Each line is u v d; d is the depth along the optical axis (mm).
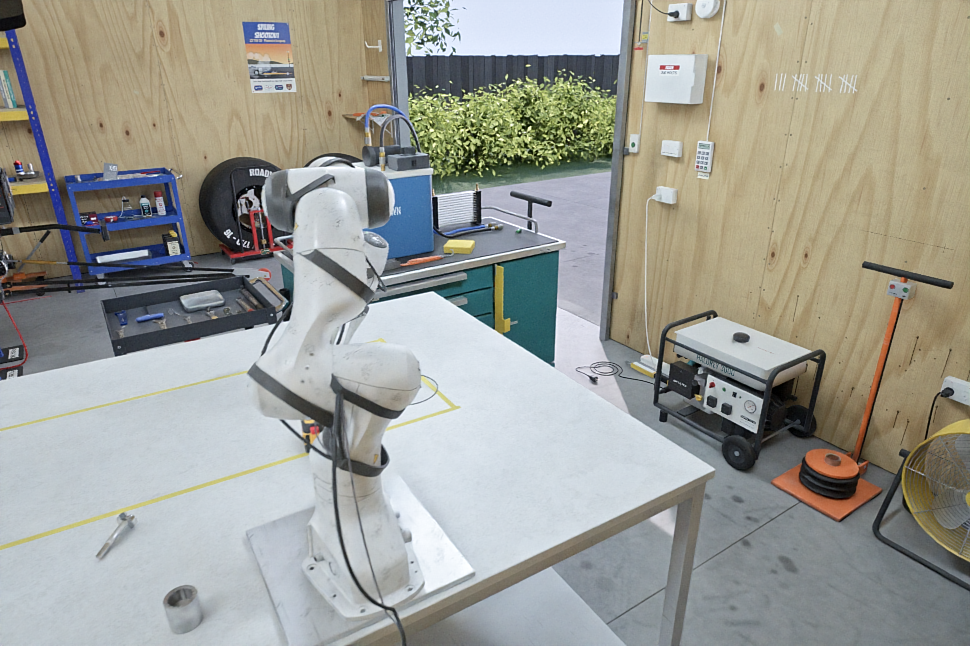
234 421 1502
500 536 1132
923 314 2530
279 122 6015
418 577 1017
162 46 5298
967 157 2291
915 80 2374
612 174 3727
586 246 6206
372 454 977
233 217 5617
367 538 982
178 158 5636
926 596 2152
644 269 3746
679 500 1297
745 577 2237
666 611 1478
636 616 2084
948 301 2445
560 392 1620
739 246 3170
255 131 5922
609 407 1549
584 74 12863
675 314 3622
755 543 2393
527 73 12098
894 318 2501
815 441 3025
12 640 936
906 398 2656
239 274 4418
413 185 2560
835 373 2894
